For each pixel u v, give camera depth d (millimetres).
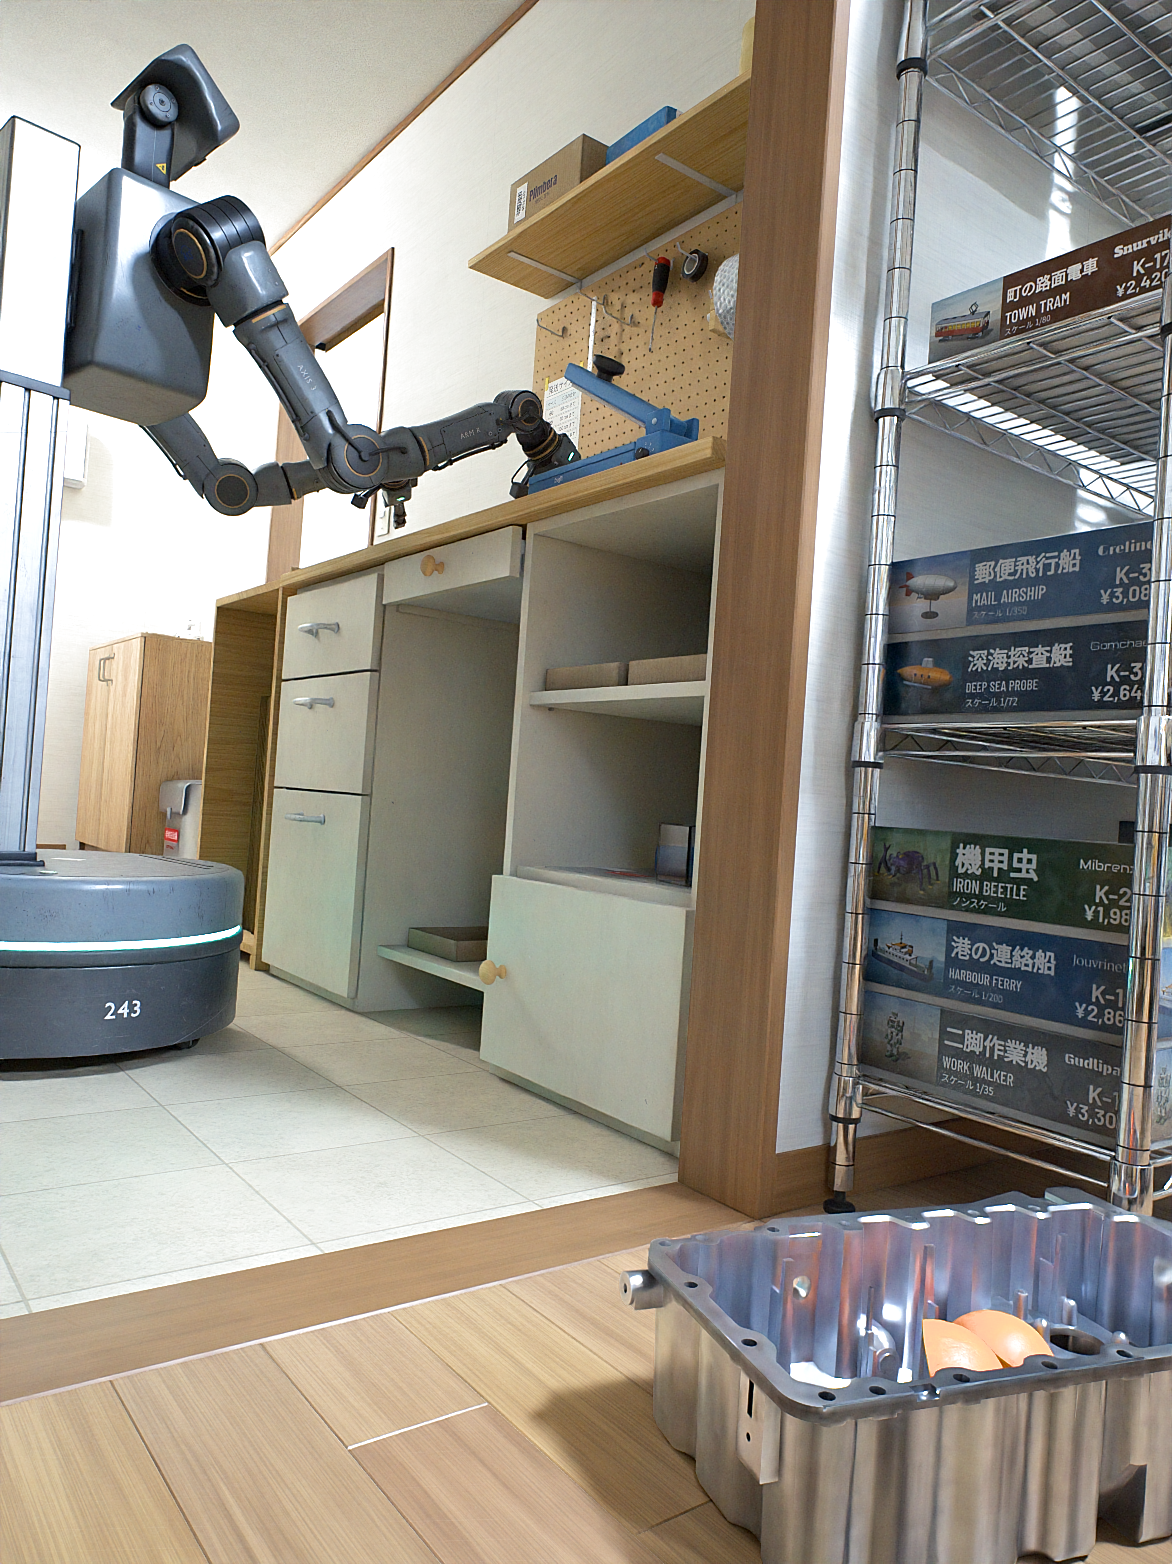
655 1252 716
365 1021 1874
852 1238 777
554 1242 994
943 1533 586
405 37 2953
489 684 2086
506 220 2811
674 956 1259
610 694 1437
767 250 1158
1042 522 1365
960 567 1081
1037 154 1292
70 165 1531
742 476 1166
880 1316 804
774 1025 1092
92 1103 1316
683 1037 1251
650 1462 675
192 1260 912
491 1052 1551
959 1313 817
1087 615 975
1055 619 1000
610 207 2203
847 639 1154
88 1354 751
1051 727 1039
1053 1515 605
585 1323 849
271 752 2300
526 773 1593
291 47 3025
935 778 1250
